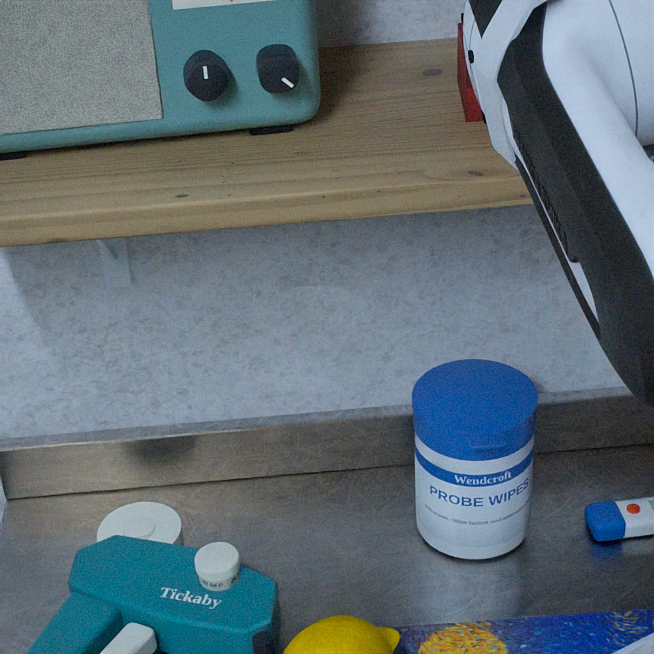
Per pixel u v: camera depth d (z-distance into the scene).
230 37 0.813
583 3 0.499
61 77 0.812
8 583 1.102
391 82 0.930
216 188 0.804
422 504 1.095
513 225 1.098
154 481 1.194
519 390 1.055
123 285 1.097
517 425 1.021
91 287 1.102
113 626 1.016
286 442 1.180
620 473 1.180
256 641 0.983
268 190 0.798
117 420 1.182
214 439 1.172
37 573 1.111
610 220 0.406
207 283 1.108
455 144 0.839
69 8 0.789
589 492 1.160
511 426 1.019
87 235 0.798
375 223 1.087
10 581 1.104
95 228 0.796
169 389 1.167
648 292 0.383
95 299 1.109
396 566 1.095
